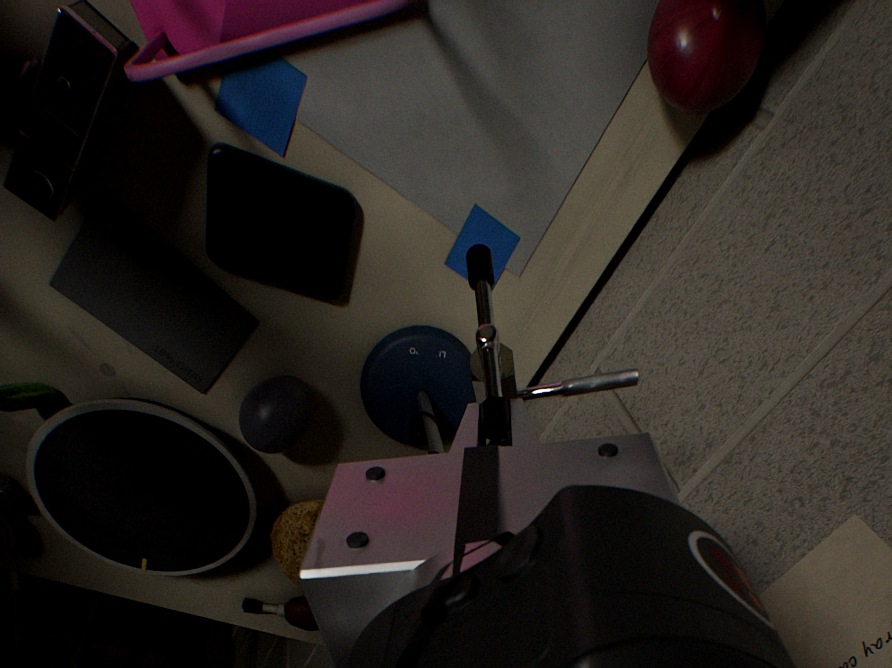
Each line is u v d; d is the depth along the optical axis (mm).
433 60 424
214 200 452
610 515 106
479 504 166
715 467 422
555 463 185
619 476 175
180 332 523
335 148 451
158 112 419
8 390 504
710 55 399
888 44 377
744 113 475
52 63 350
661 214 528
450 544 161
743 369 417
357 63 418
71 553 675
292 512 645
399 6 299
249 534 651
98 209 450
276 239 478
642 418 492
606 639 83
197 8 374
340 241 487
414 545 163
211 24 380
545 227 517
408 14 405
